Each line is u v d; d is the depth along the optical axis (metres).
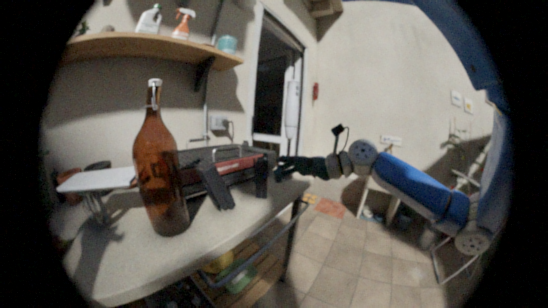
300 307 0.564
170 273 0.127
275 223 1.470
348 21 1.287
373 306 0.445
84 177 0.105
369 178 1.378
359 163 0.251
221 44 0.512
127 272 0.083
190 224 0.245
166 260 0.144
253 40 0.791
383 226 1.309
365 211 1.622
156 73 0.400
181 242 0.192
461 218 0.074
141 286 0.080
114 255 0.092
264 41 2.165
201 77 0.530
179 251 0.171
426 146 1.109
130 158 0.390
